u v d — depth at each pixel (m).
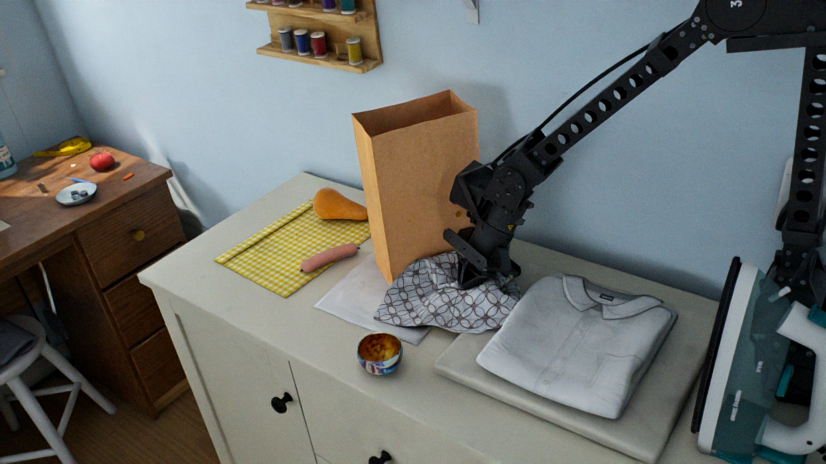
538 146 0.986
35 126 2.167
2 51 2.034
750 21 0.724
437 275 1.186
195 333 1.376
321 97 1.492
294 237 1.404
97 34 1.934
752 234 1.049
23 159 2.102
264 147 1.717
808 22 0.695
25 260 1.722
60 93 2.202
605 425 0.913
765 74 0.923
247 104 1.669
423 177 1.133
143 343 2.054
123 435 2.154
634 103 1.059
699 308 1.115
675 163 1.067
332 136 1.536
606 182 1.161
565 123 0.942
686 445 0.901
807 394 0.898
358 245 1.358
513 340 1.023
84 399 2.302
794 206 0.826
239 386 1.376
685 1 0.938
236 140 1.778
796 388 0.895
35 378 2.383
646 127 1.067
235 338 1.251
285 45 1.399
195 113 1.831
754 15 0.719
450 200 1.123
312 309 1.209
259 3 1.377
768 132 0.959
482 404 0.993
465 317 1.109
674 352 1.010
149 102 1.949
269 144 1.698
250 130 1.717
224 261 1.350
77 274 1.919
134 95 1.980
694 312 1.077
